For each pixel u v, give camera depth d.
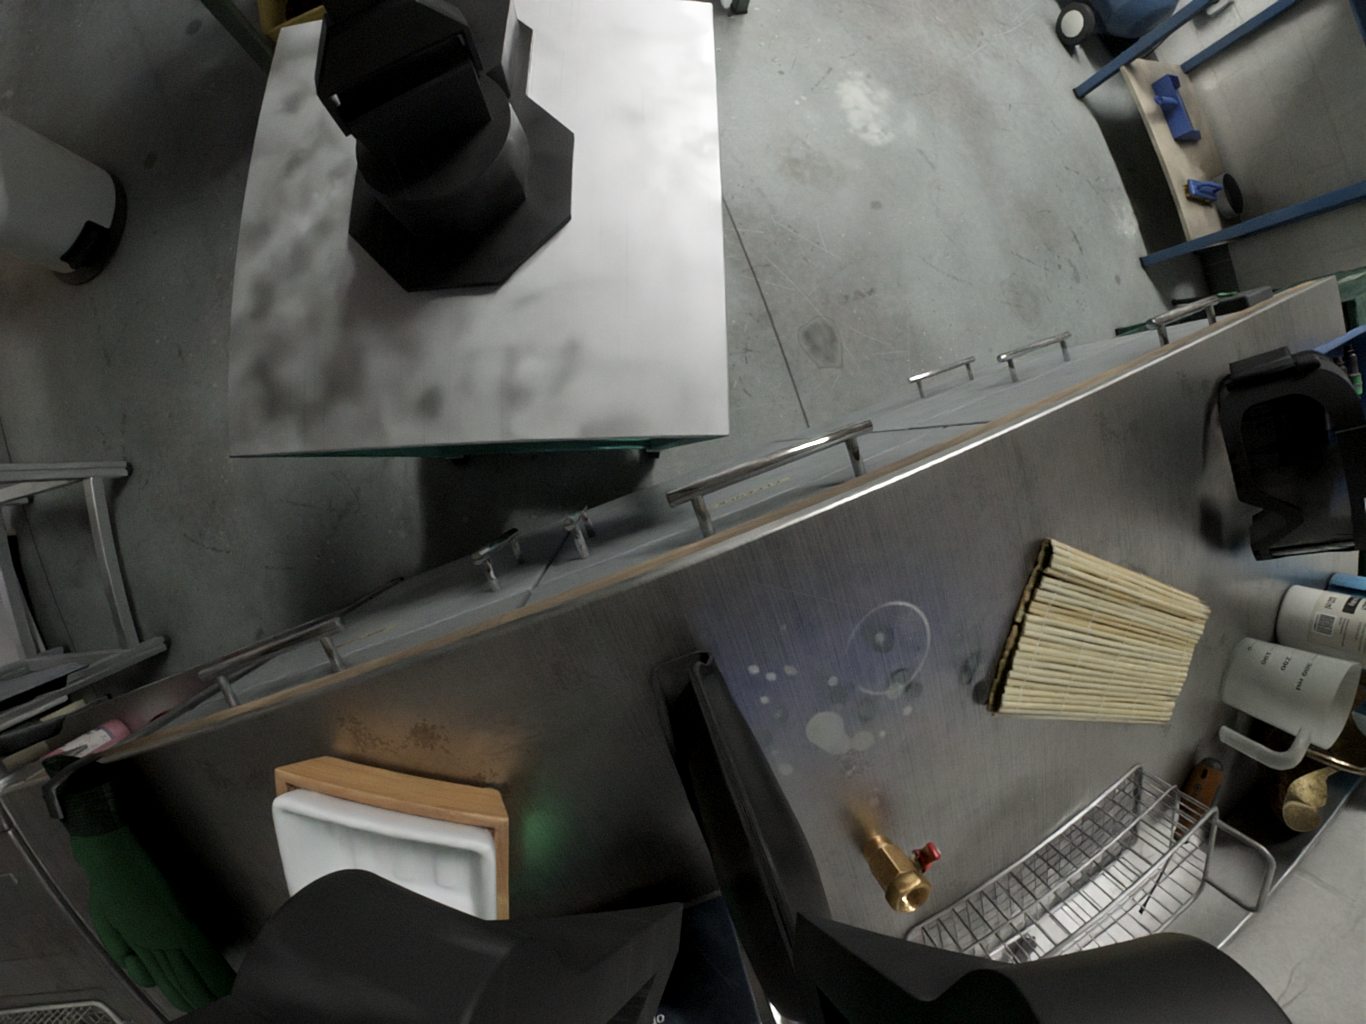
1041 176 1.230
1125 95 1.277
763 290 1.128
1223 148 1.105
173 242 0.879
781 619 0.239
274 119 0.321
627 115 0.374
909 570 0.248
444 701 0.218
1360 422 0.181
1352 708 0.296
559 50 0.358
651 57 0.371
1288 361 0.223
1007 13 1.175
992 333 1.232
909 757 0.260
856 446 0.357
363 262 0.352
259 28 0.847
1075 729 0.284
